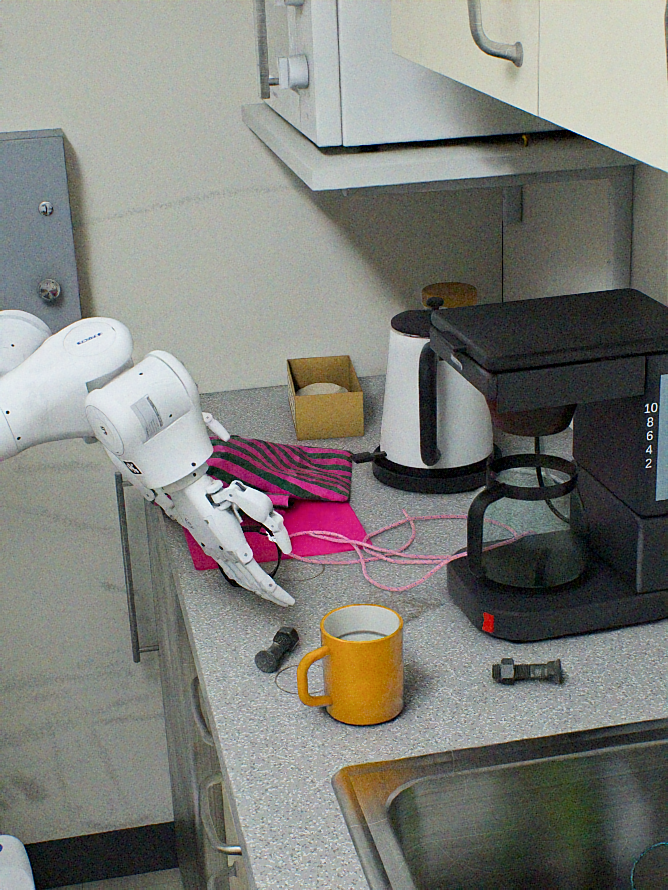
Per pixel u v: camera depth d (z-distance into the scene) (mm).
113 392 1460
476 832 1397
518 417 1562
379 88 1774
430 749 1418
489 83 1324
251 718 1483
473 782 1381
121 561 2496
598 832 1426
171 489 1504
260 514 1486
